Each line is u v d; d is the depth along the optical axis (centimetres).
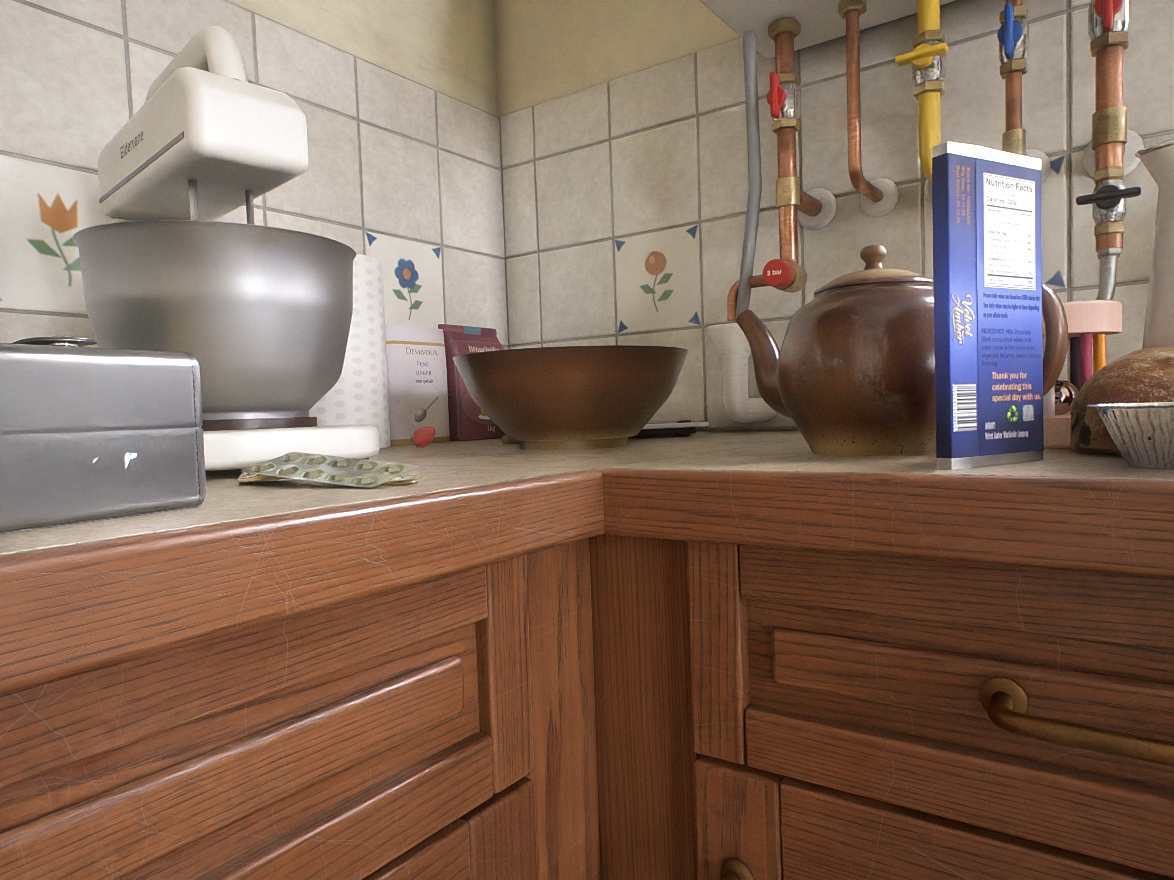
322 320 58.9
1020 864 39.2
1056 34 86.3
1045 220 87.6
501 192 133.1
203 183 61.3
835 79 100.1
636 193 117.8
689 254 113.2
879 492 39.4
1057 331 45.9
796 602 45.1
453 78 124.7
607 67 120.2
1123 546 33.7
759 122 106.1
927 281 53.1
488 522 40.6
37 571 24.1
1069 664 38.5
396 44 115.2
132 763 30.0
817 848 45.2
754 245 96.9
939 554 37.9
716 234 110.6
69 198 79.8
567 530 46.1
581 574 54.0
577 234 124.5
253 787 33.1
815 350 52.6
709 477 44.9
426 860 40.7
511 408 72.6
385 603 38.5
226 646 31.9
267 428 58.1
